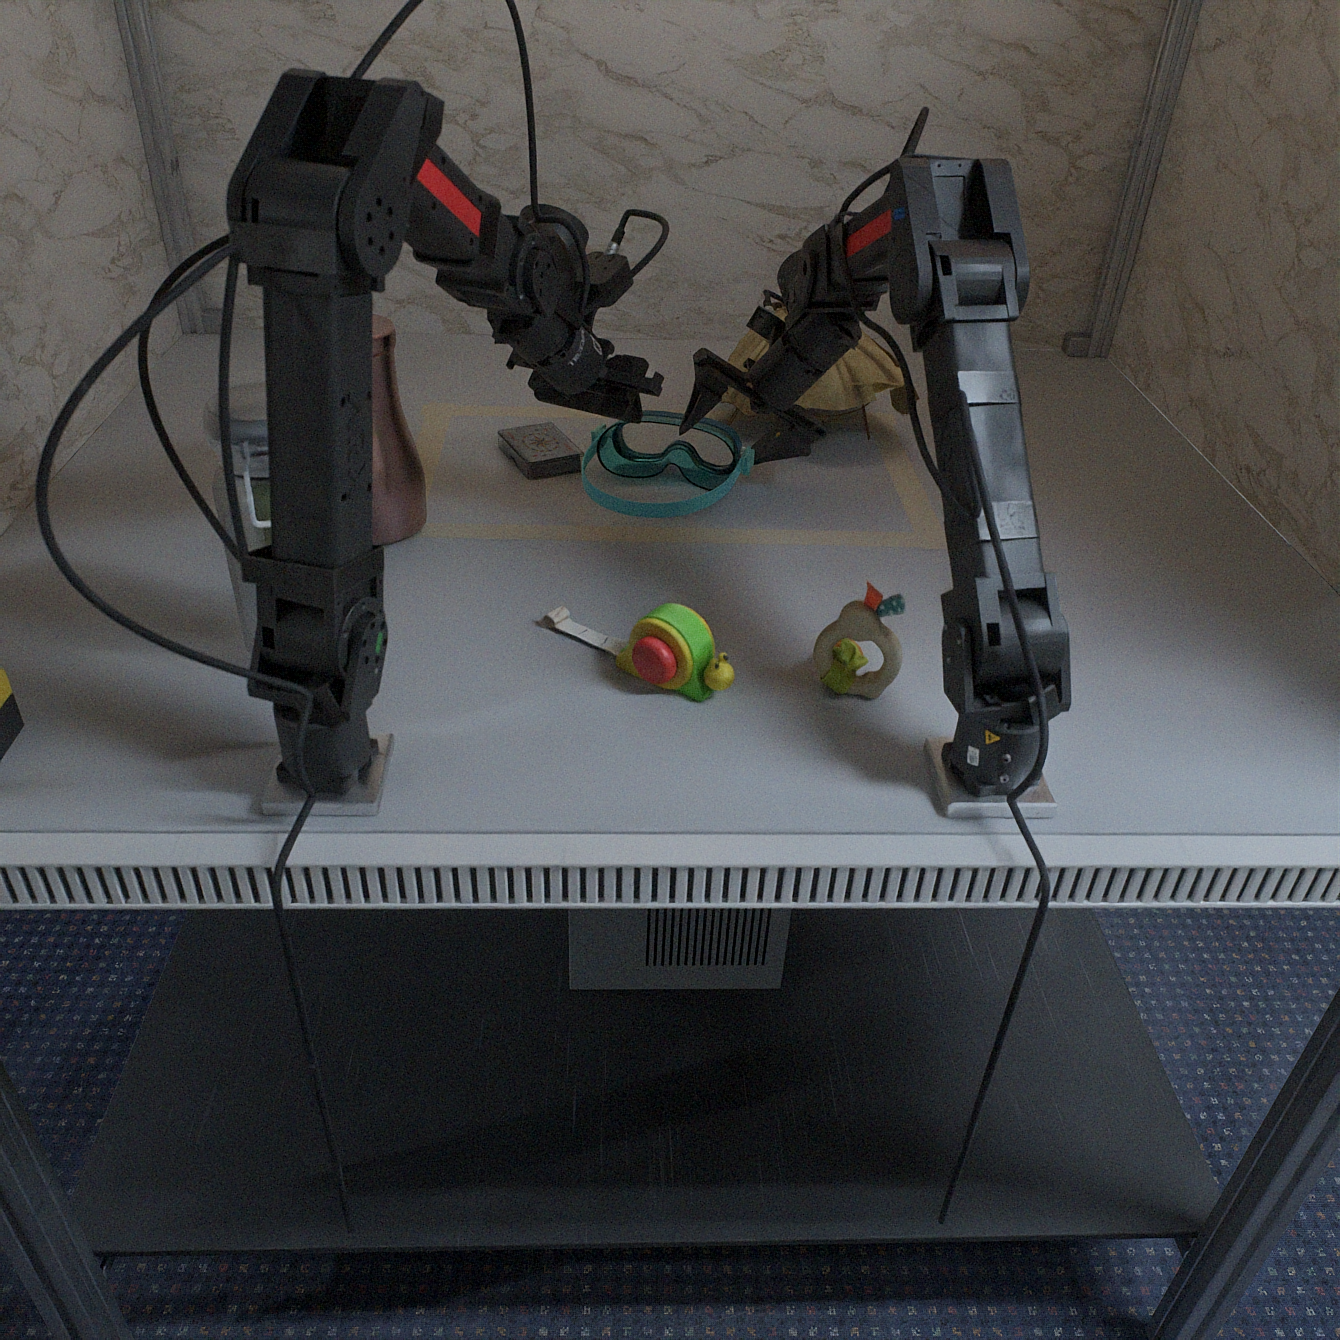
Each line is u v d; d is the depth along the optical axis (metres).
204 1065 1.395
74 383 1.265
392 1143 1.321
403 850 0.792
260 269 0.675
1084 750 0.909
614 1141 1.335
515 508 1.204
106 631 0.989
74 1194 1.257
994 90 1.475
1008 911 1.657
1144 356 1.543
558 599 1.061
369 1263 1.440
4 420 1.120
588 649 0.996
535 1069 1.410
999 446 0.809
